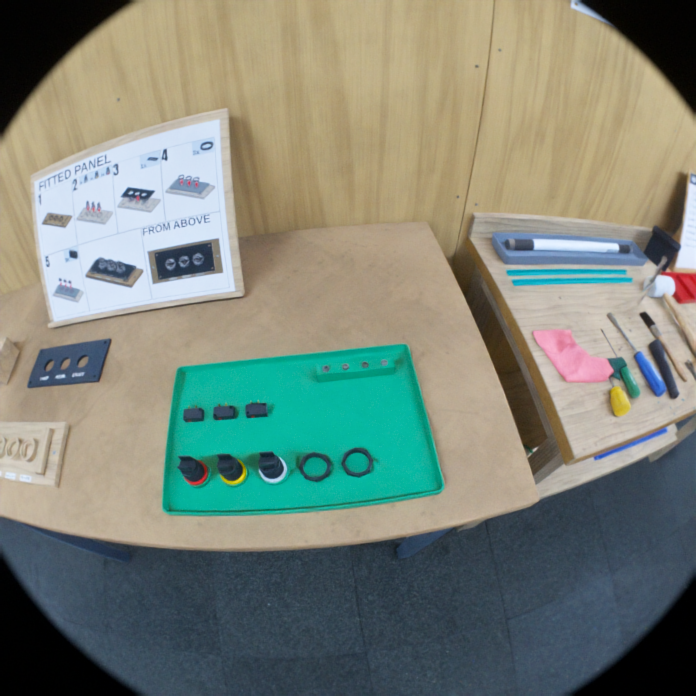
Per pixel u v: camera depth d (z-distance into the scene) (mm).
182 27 359
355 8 388
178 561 1062
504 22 402
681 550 940
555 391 535
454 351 536
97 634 790
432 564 1092
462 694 753
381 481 414
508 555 1089
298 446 441
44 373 494
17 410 447
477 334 557
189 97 469
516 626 907
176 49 389
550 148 621
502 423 461
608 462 1061
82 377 492
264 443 443
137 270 560
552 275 715
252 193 653
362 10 392
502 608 961
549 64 463
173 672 764
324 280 631
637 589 891
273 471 388
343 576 1071
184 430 449
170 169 505
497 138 606
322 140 588
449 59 473
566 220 762
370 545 1143
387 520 386
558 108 541
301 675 824
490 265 726
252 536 370
